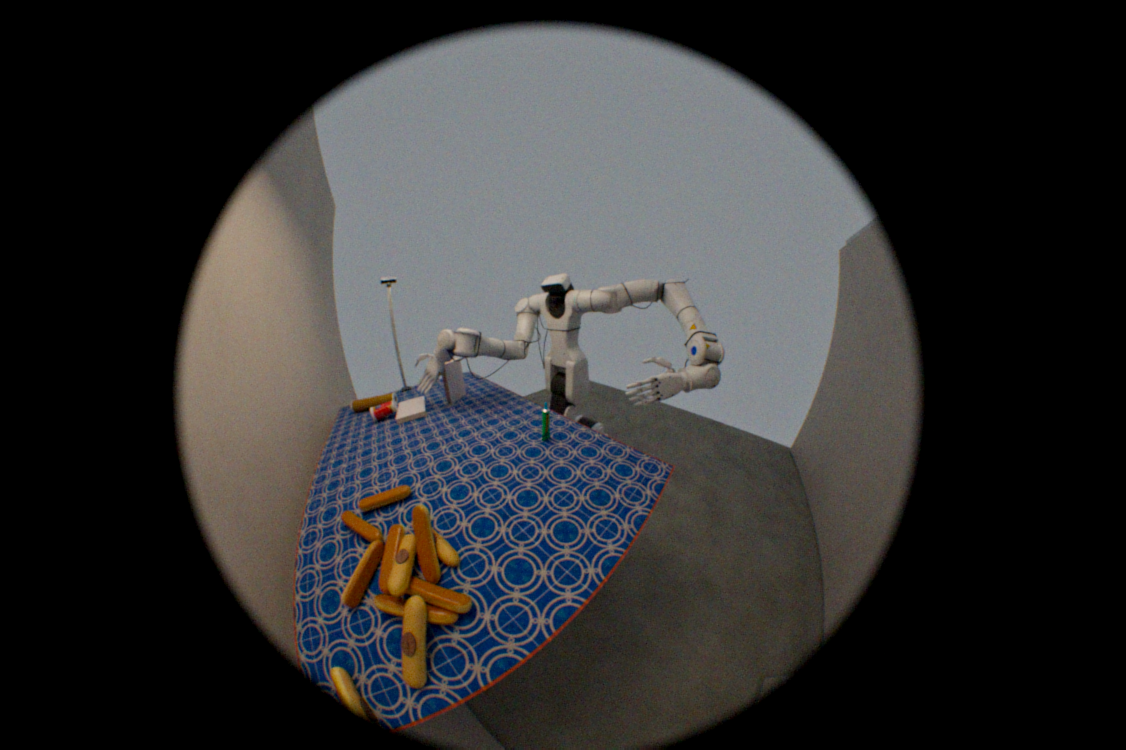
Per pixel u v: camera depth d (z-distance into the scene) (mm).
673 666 245
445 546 249
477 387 1016
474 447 549
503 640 136
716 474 1284
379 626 104
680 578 637
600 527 318
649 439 1854
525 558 263
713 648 248
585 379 990
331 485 319
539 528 321
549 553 273
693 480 1277
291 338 389
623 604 581
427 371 709
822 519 443
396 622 121
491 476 446
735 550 666
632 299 661
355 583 136
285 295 317
